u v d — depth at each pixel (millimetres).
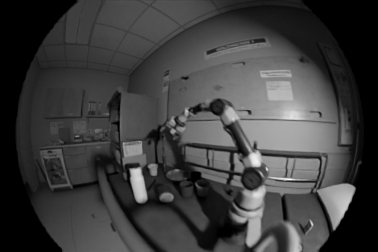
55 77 629
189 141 1093
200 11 656
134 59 1648
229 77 748
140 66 1883
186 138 1117
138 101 1088
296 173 451
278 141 578
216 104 334
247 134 731
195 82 963
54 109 724
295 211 226
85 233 309
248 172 244
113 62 1530
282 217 241
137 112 1092
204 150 982
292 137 505
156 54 1476
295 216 197
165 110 1317
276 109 547
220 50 785
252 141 708
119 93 929
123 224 92
